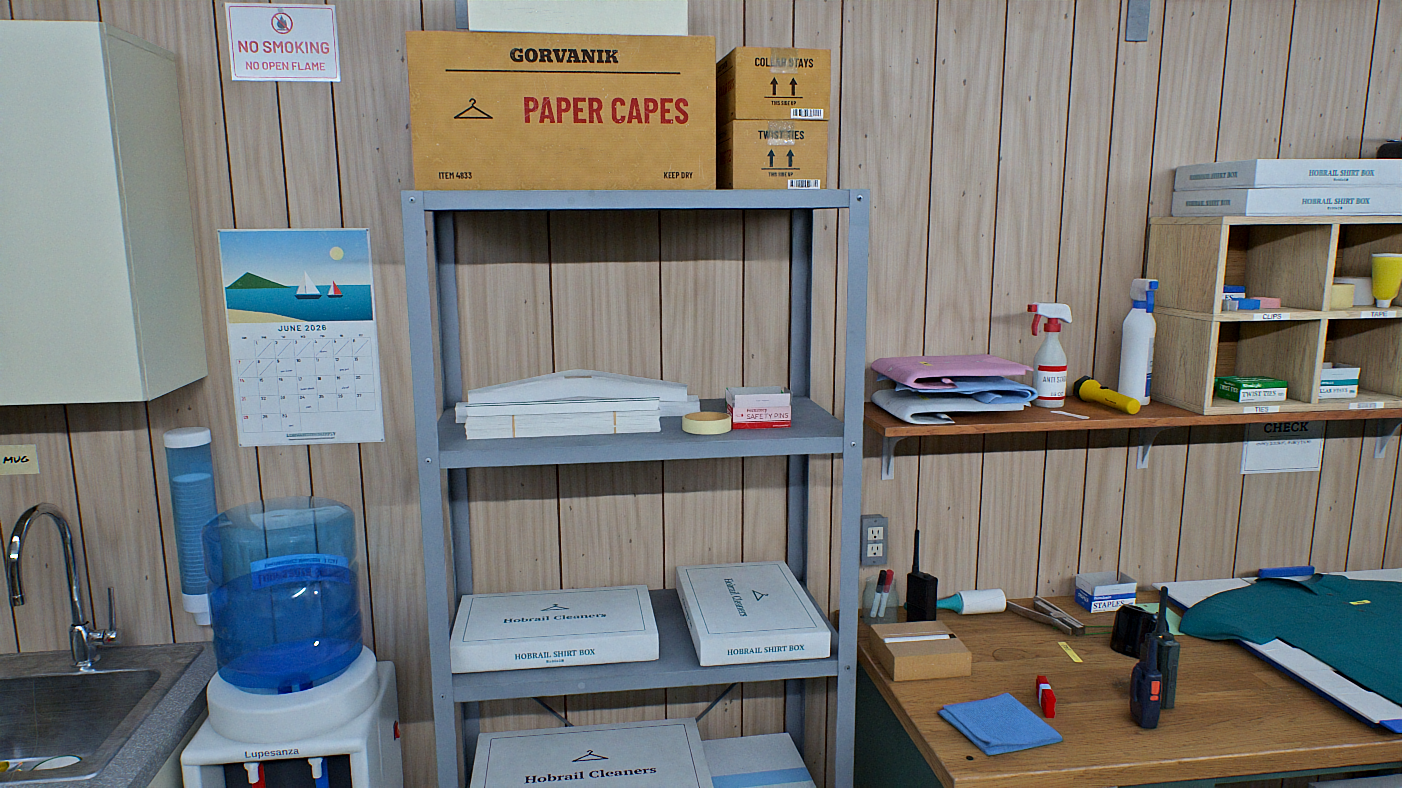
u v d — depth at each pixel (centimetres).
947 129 201.5
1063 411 199.0
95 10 176.3
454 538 202.4
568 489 205.4
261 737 164.8
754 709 221.2
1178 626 206.9
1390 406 199.6
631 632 175.7
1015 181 205.6
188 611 190.1
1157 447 222.2
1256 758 158.2
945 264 207.1
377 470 199.2
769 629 176.6
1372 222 191.1
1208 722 167.8
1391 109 214.0
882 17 195.4
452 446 162.4
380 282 192.1
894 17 195.7
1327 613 204.7
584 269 197.0
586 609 186.3
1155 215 211.3
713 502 210.3
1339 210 188.9
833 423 178.4
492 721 213.2
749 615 182.9
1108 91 204.6
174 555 197.0
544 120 155.8
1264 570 225.8
